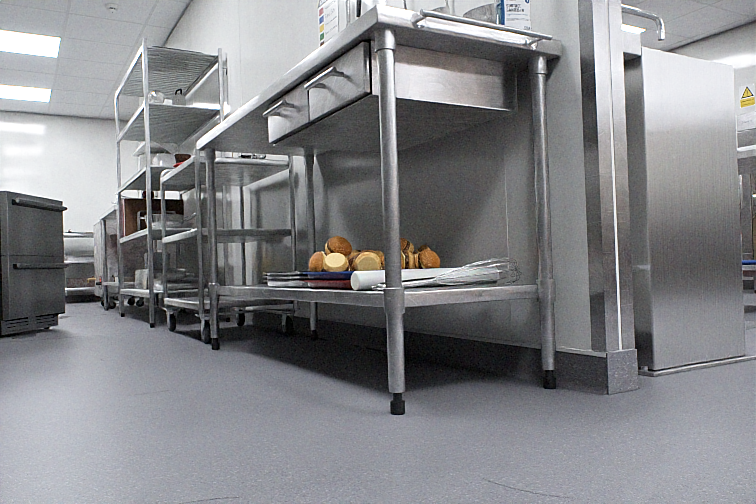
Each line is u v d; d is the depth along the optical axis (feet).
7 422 4.848
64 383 6.542
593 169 5.197
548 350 5.401
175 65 14.558
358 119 5.715
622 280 5.240
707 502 2.813
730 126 6.605
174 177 11.182
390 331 4.669
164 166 13.447
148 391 5.936
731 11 18.547
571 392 5.250
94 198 28.370
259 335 10.731
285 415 4.769
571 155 5.407
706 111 6.413
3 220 11.832
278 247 11.475
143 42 13.126
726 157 6.553
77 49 19.855
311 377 6.401
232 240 11.507
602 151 5.172
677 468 3.278
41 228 12.935
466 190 6.672
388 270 4.677
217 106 14.698
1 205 11.838
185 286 13.875
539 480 3.168
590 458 3.491
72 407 5.325
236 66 13.397
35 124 27.322
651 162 5.974
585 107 5.257
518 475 3.253
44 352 9.327
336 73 5.150
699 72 6.377
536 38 5.211
